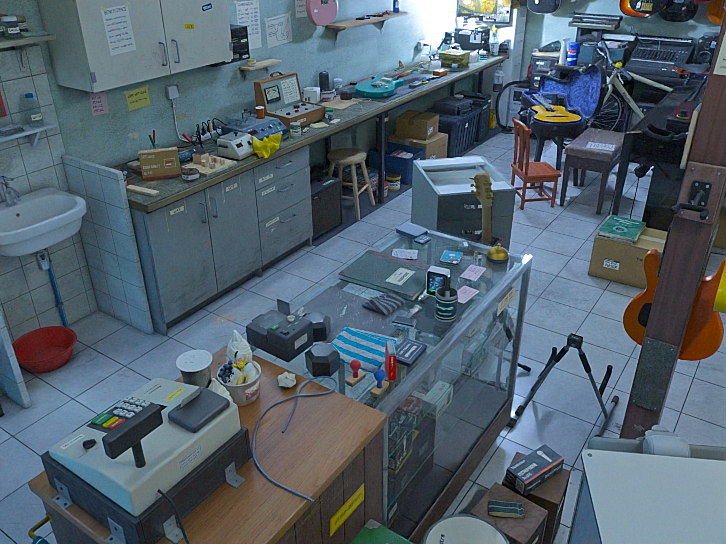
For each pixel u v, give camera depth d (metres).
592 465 1.558
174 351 3.447
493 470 2.696
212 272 3.718
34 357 3.405
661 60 5.736
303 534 1.504
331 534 1.630
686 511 1.437
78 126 3.401
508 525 2.110
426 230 2.602
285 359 1.876
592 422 2.941
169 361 3.370
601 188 4.817
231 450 1.478
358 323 2.060
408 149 5.645
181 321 3.697
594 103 5.111
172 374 3.276
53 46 3.122
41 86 3.172
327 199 4.562
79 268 3.632
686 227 1.938
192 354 1.740
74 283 3.630
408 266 2.335
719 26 5.700
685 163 1.871
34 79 3.134
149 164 3.418
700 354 2.298
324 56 4.939
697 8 5.632
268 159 3.797
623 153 4.117
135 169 3.596
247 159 3.721
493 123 6.791
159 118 3.819
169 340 3.535
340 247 4.485
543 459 2.280
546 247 4.454
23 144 3.175
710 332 2.245
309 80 4.868
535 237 4.591
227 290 3.959
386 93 4.862
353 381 1.782
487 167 3.549
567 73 6.558
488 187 2.681
